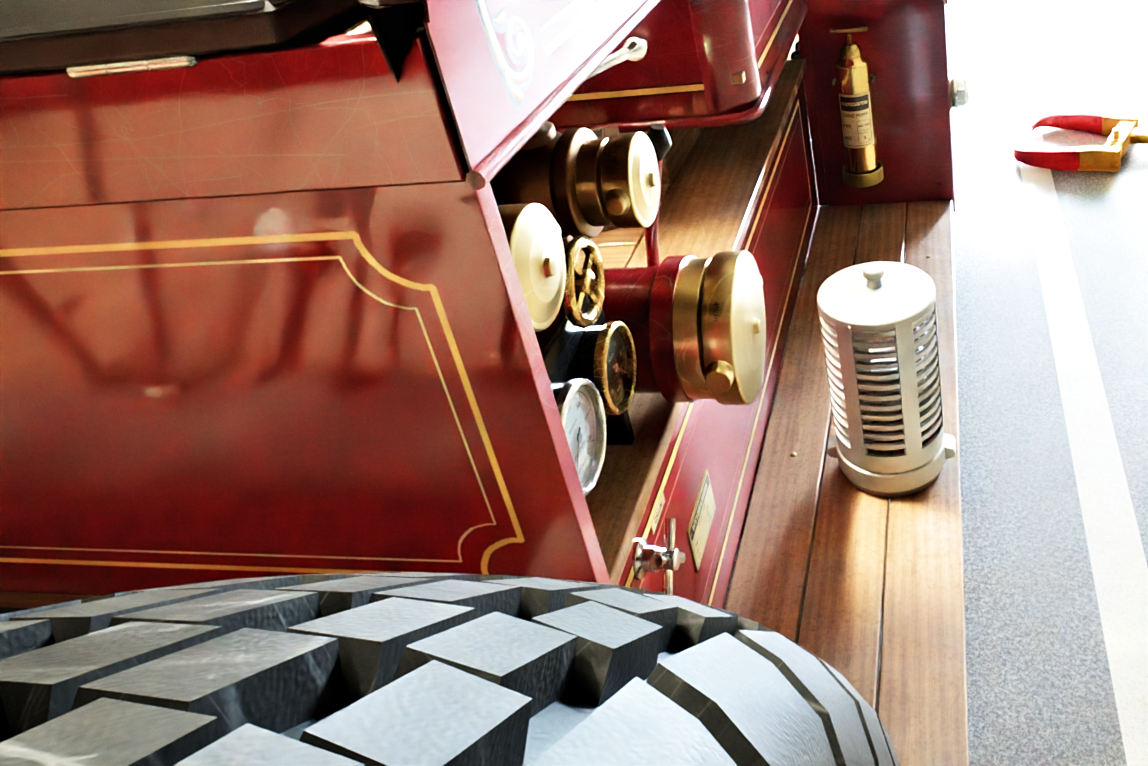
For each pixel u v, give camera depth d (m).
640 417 1.059
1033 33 4.842
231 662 0.127
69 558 0.805
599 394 0.842
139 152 0.550
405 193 0.565
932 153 2.190
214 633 0.142
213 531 0.754
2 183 0.579
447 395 0.639
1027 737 1.585
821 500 1.428
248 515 0.737
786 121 1.851
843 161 2.238
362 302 0.612
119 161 0.556
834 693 0.232
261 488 0.718
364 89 0.505
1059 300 2.701
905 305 1.285
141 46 0.502
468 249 0.577
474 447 0.659
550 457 0.651
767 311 1.651
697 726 0.147
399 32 0.482
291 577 0.204
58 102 0.542
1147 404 2.265
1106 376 2.377
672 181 1.632
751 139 1.743
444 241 0.577
